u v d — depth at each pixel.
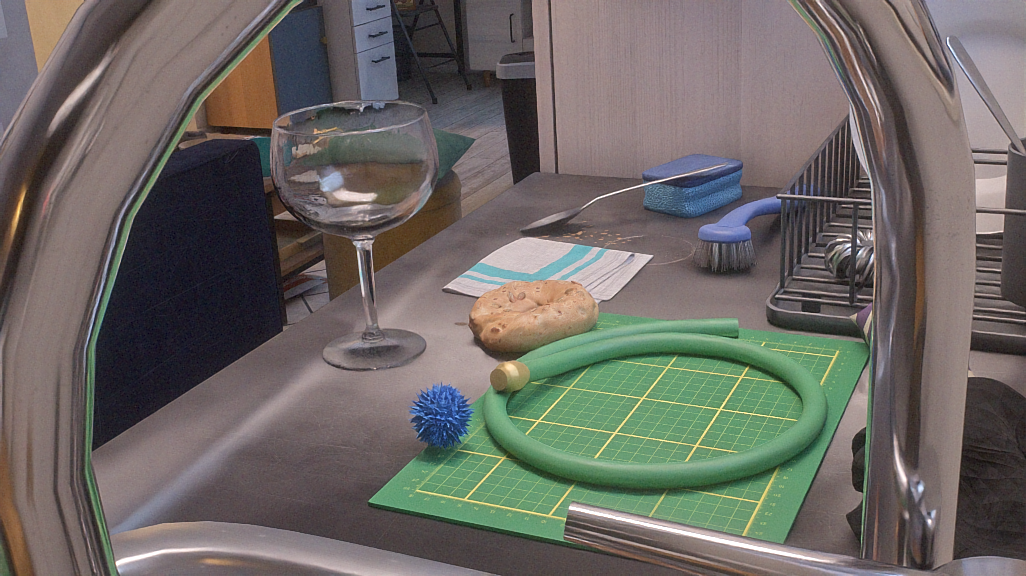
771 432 0.713
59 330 0.188
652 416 0.741
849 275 0.890
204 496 0.687
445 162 3.251
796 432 0.681
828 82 1.151
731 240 0.962
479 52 6.527
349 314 0.943
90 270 0.188
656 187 1.138
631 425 0.732
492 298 0.877
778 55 1.162
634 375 0.799
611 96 1.250
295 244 3.541
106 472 0.721
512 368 0.750
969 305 0.289
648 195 1.148
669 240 1.067
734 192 1.164
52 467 0.194
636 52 1.222
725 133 1.211
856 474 0.617
